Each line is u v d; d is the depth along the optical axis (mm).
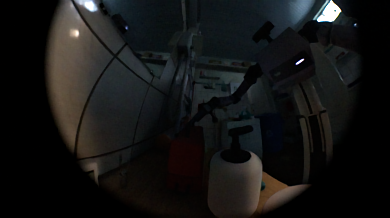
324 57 460
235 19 1388
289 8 884
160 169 89
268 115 1156
